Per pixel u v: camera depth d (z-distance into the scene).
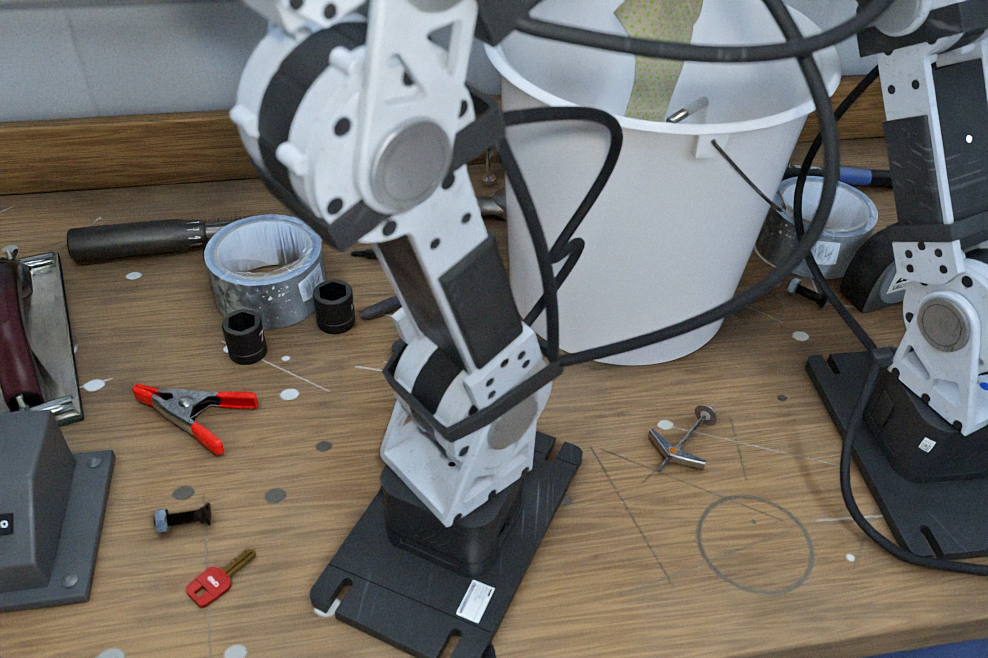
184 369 0.769
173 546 0.639
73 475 0.670
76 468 0.675
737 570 0.639
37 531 0.589
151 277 0.857
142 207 0.941
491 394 0.510
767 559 0.646
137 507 0.663
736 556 0.647
